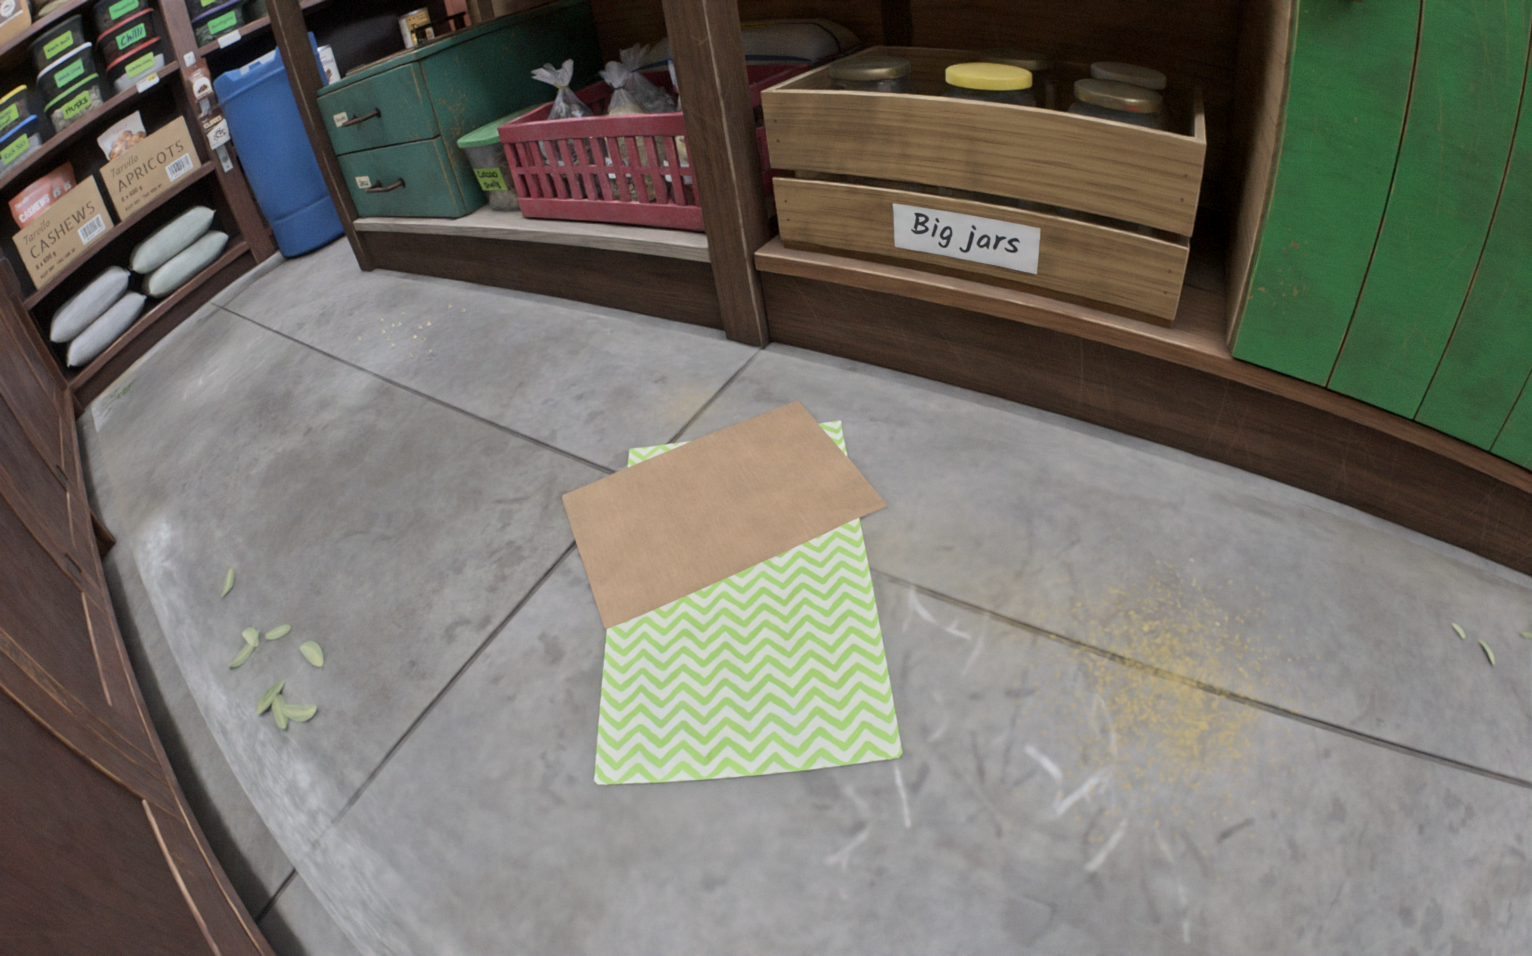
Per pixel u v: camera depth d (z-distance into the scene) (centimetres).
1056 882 39.3
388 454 84.5
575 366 93.0
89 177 110.9
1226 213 74.8
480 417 87.7
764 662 55.9
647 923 40.7
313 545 73.0
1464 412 41.8
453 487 77.5
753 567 63.4
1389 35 28.6
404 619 63.2
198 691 57.1
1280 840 36.8
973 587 58.9
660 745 51.2
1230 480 63.3
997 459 70.0
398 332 111.8
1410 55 28.4
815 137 67.3
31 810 16.6
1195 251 72.1
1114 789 43.4
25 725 21.4
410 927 39.9
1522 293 31.8
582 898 42.3
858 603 59.0
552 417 84.9
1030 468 68.5
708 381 86.0
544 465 78.2
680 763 49.8
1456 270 35.8
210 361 125.5
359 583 67.5
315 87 108.6
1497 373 37.3
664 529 68.1
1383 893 30.3
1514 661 38.6
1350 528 55.6
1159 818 40.9
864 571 61.5
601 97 106.0
